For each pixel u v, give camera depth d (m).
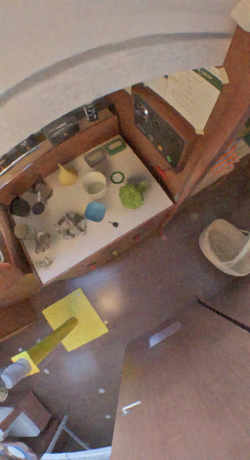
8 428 0.889
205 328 1.048
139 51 0.157
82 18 0.087
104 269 1.739
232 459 0.183
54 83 0.154
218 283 1.643
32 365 0.769
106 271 1.735
